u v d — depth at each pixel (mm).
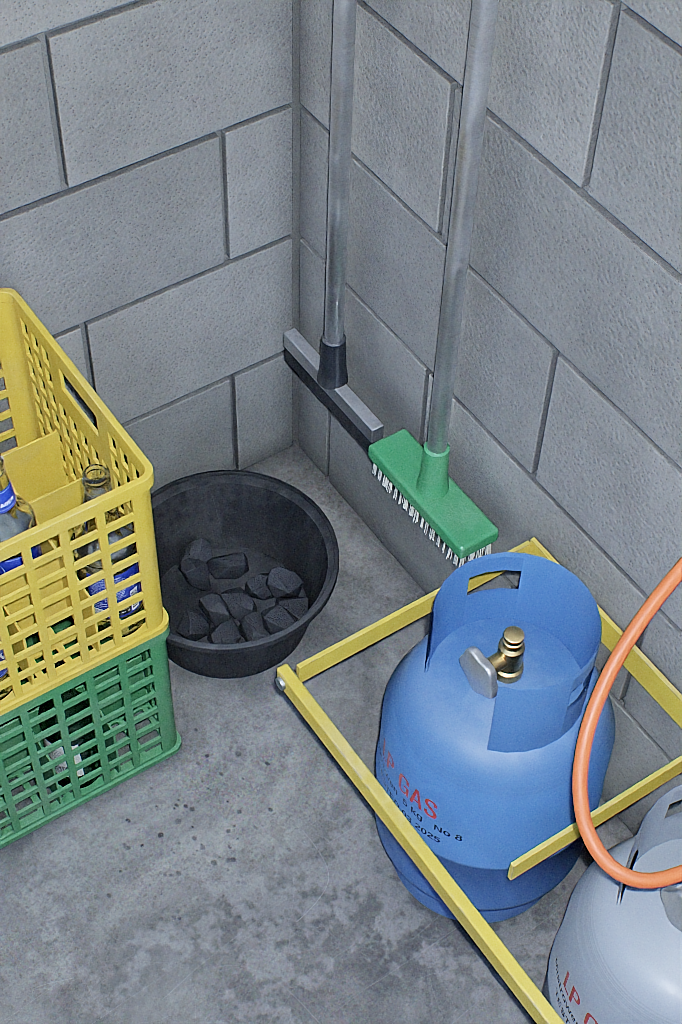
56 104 1674
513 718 1558
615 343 1521
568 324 1577
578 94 1404
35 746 1811
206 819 1951
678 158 1328
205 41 1726
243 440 2252
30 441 1946
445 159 1646
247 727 2034
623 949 1480
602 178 1429
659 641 1691
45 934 1853
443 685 1649
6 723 1900
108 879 1898
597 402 1594
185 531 2169
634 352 1501
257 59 1786
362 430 1961
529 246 1576
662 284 1419
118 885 1894
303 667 1718
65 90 1664
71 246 1817
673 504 1556
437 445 1812
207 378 2116
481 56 1413
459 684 1645
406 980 1826
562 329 1590
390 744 1683
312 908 1880
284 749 2014
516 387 1718
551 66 1420
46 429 1882
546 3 1387
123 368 2008
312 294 2062
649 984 1461
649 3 1273
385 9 1614
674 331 1433
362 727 2037
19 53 1601
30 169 1709
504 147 1538
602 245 1471
